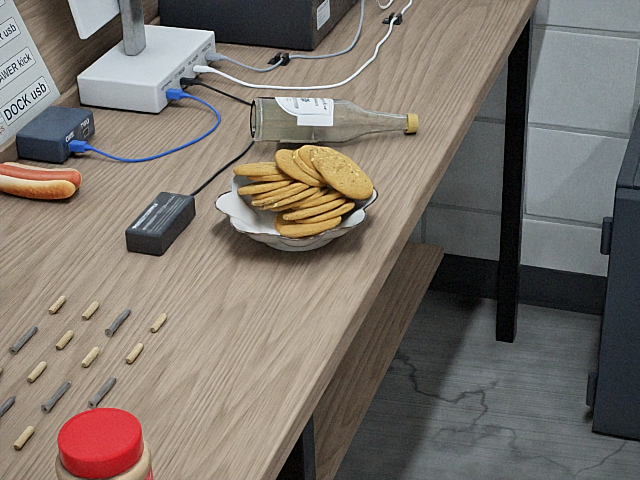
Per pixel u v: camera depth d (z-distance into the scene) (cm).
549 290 294.7
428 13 221.9
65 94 189.6
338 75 200.0
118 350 138.2
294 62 205.0
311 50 209.1
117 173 173.8
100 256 155.2
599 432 257.7
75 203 166.9
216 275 150.7
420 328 291.2
